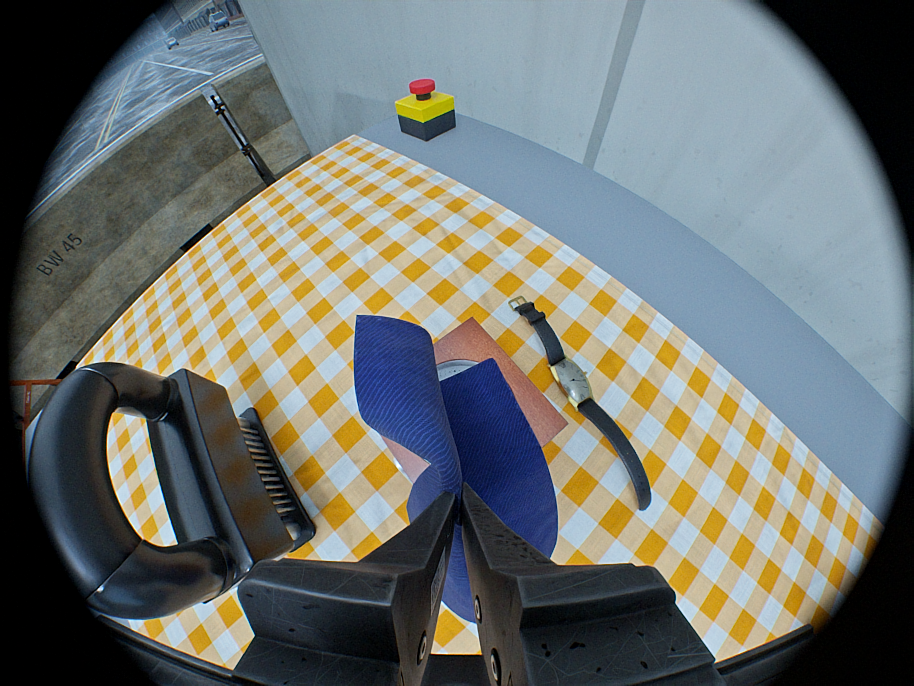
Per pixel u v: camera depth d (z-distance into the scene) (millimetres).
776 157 200
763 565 151
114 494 75
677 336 238
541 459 164
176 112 1170
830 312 241
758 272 299
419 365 119
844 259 197
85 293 1256
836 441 181
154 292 304
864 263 182
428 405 109
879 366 212
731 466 187
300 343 254
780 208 229
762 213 250
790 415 198
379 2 368
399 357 116
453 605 140
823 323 255
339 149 397
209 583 88
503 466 161
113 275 1352
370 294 271
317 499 198
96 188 1054
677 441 201
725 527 168
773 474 179
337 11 433
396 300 267
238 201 1752
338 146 402
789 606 133
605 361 233
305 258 298
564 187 327
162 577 70
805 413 197
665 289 261
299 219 328
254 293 284
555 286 265
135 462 208
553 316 252
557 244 286
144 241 1428
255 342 258
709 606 145
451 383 188
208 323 272
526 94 370
